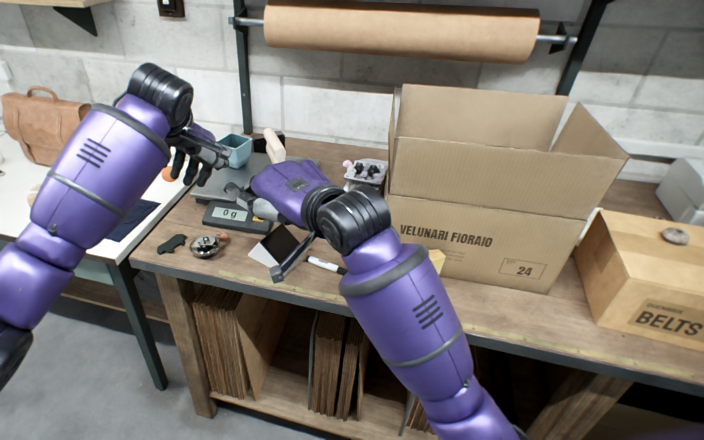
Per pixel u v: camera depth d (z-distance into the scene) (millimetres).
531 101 965
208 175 1004
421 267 532
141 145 584
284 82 1477
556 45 1105
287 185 714
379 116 1450
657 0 1052
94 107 583
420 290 523
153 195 1399
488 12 1045
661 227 881
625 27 1105
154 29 1505
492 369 1561
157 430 1511
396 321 522
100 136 566
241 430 1510
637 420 1083
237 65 1492
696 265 783
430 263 551
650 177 1308
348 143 1547
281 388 1471
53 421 1539
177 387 1651
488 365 1545
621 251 817
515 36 1027
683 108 1173
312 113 1517
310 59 1402
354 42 1150
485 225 850
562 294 917
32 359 1759
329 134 1547
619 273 794
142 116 608
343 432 1344
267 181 739
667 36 1090
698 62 1102
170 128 710
